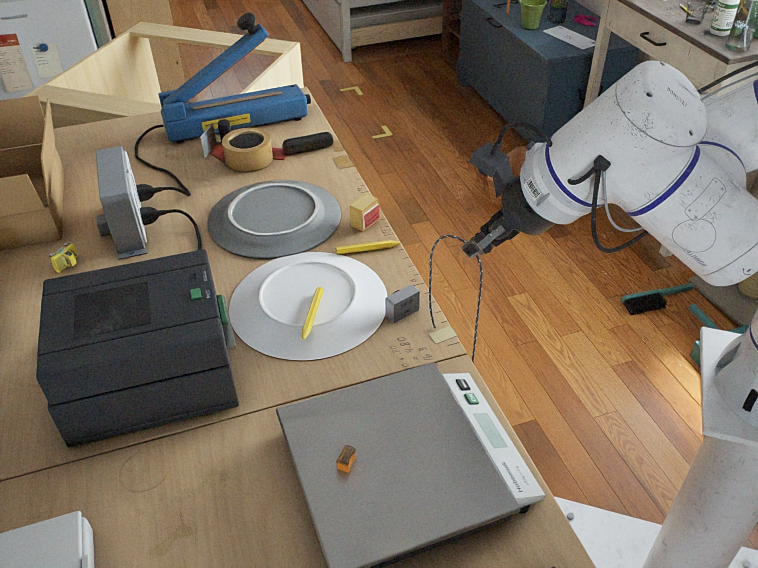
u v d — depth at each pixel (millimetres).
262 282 1210
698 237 744
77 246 1325
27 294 1225
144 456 969
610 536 1821
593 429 2090
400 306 1141
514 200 854
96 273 1030
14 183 1216
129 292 996
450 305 2503
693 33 2285
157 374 937
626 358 2300
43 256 1304
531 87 3090
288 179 1488
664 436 2068
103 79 2272
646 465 1994
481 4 3331
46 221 1310
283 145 1550
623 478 1963
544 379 2238
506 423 1002
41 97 1989
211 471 950
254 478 941
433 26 4148
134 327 944
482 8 3297
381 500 865
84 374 900
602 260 2678
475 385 1034
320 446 926
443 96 3712
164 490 929
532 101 3109
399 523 841
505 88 3322
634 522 1849
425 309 1182
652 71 694
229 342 1011
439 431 941
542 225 856
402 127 3470
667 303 2494
